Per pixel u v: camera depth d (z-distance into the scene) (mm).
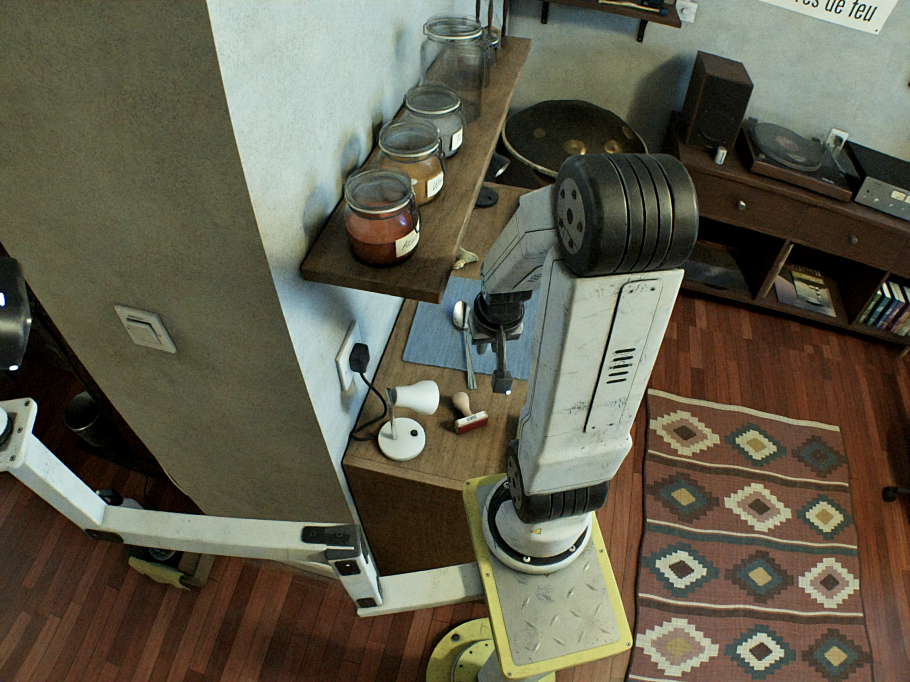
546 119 1834
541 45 1968
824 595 1542
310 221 650
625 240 310
